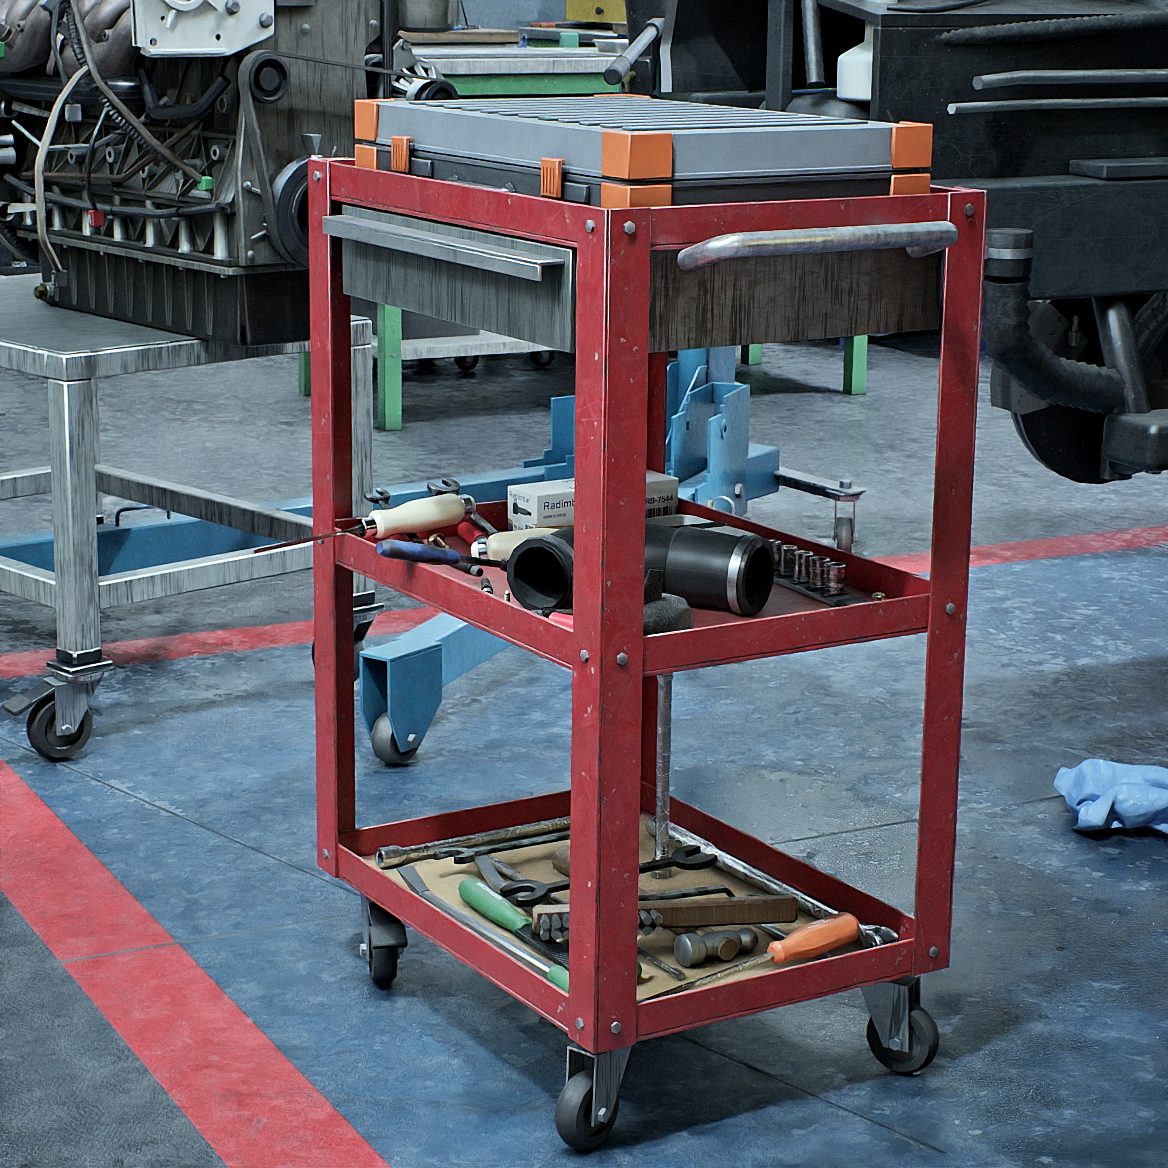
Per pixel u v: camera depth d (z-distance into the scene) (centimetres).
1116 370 346.6
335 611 285.7
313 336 281.4
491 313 248.8
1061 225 338.7
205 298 369.2
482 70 618.0
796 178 242.4
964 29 334.2
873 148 246.7
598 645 237.7
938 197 247.8
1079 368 336.6
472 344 634.0
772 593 271.5
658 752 288.8
